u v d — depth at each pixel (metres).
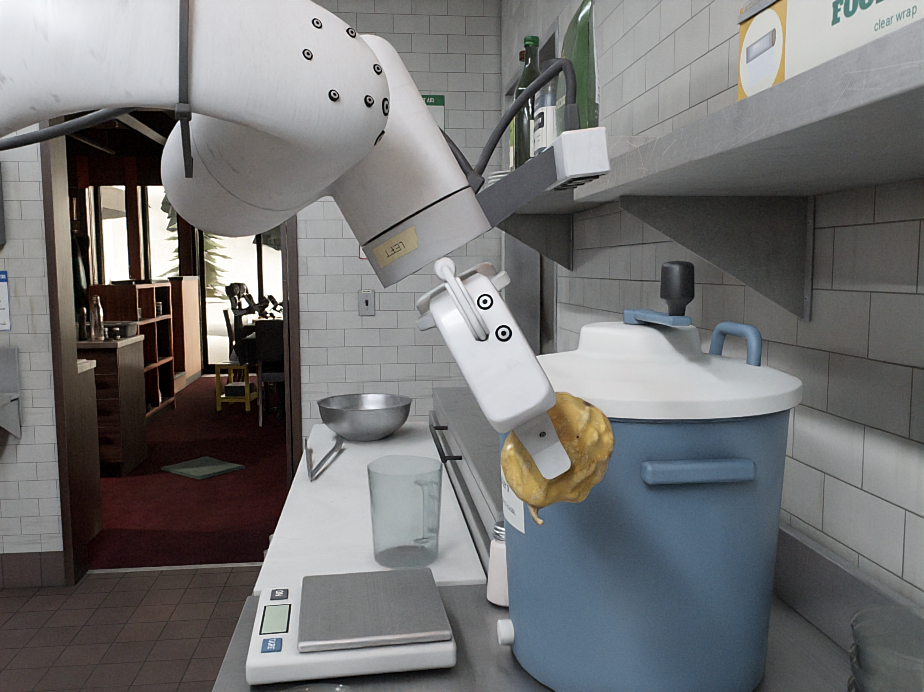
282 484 4.973
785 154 0.640
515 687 0.857
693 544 0.770
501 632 0.910
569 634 0.818
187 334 9.233
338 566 1.208
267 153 0.353
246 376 7.404
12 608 3.177
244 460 5.600
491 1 3.362
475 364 0.380
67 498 3.354
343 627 0.898
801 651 0.933
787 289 1.040
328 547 1.290
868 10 0.518
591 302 2.067
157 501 4.626
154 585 3.400
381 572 1.060
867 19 0.519
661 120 1.553
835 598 0.950
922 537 0.832
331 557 1.245
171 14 0.299
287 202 0.392
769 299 1.041
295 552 1.268
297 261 3.376
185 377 9.099
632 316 0.890
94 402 4.055
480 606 1.062
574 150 0.422
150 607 3.179
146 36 0.294
